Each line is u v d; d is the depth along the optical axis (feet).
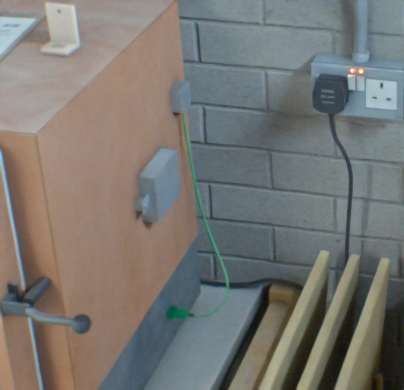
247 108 5.836
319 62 5.455
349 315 5.930
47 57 4.701
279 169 5.978
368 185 5.897
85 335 4.697
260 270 6.346
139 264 5.210
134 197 5.059
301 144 5.868
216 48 5.703
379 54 5.506
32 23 5.030
